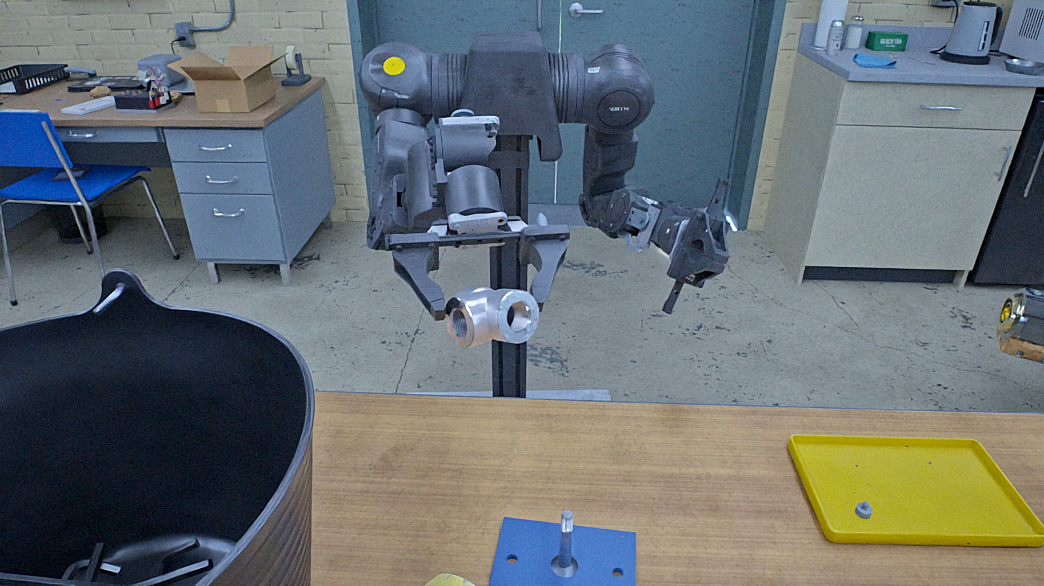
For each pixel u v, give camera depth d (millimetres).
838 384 2261
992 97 2432
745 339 2504
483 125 689
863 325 2590
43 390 507
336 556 579
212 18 2994
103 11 2999
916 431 720
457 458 686
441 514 621
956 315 2656
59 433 520
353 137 3235
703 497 640
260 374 502
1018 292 2033
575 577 554
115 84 2867
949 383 2264
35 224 3294
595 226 1092
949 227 2691
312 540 594
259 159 2532
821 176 2637
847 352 2428
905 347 2456
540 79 892
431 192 731
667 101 3343
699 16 3140
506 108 910
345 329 2558
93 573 504
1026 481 654
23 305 2705
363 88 904
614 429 725
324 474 665
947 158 2553
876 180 2612
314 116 3011
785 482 656
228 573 308
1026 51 2591
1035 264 2748
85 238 3070
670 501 635
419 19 3213
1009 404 2162
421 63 905
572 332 2544
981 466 668
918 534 579
